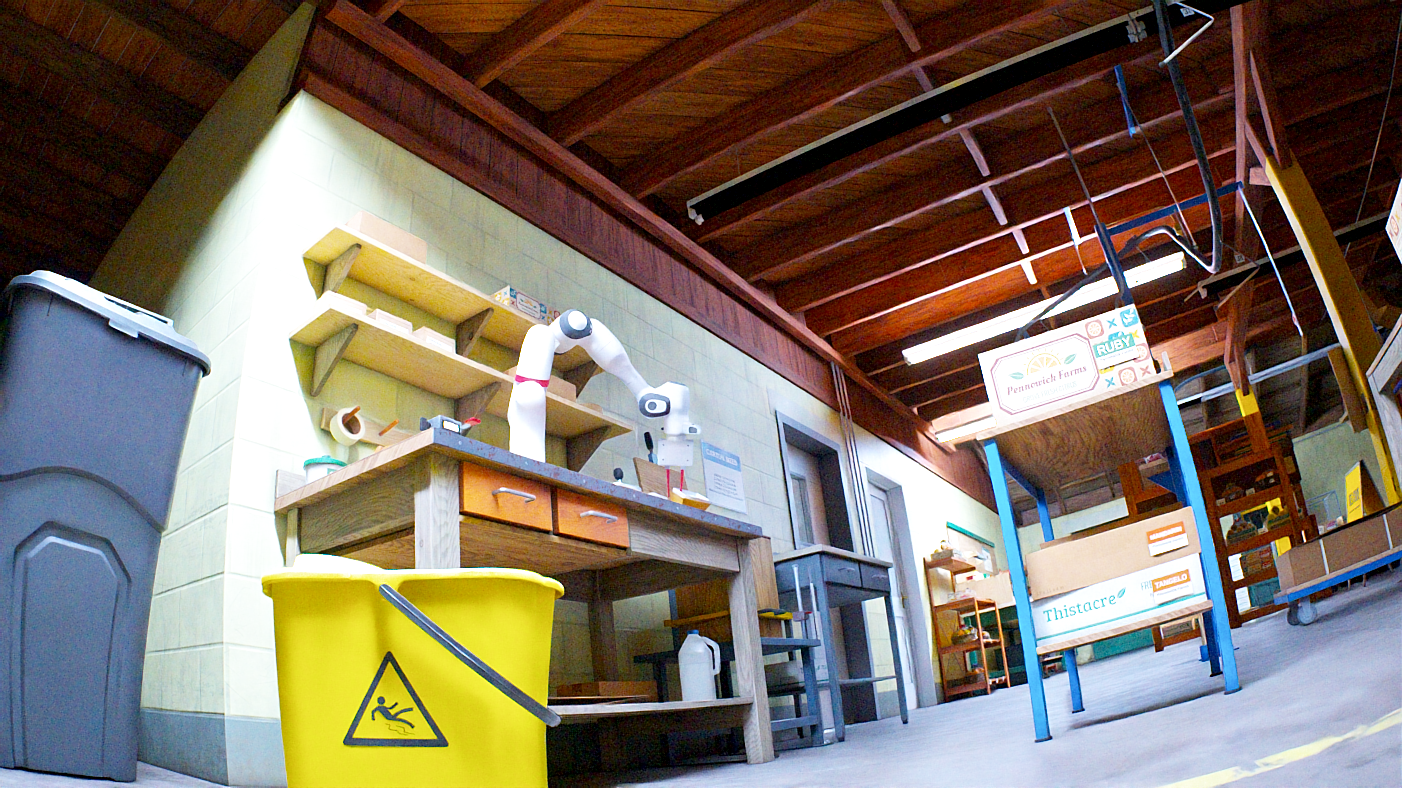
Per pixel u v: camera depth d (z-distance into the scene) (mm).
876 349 7096
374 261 2583
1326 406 9445
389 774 1013
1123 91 3788
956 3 3536
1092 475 11218
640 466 3560
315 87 2680
